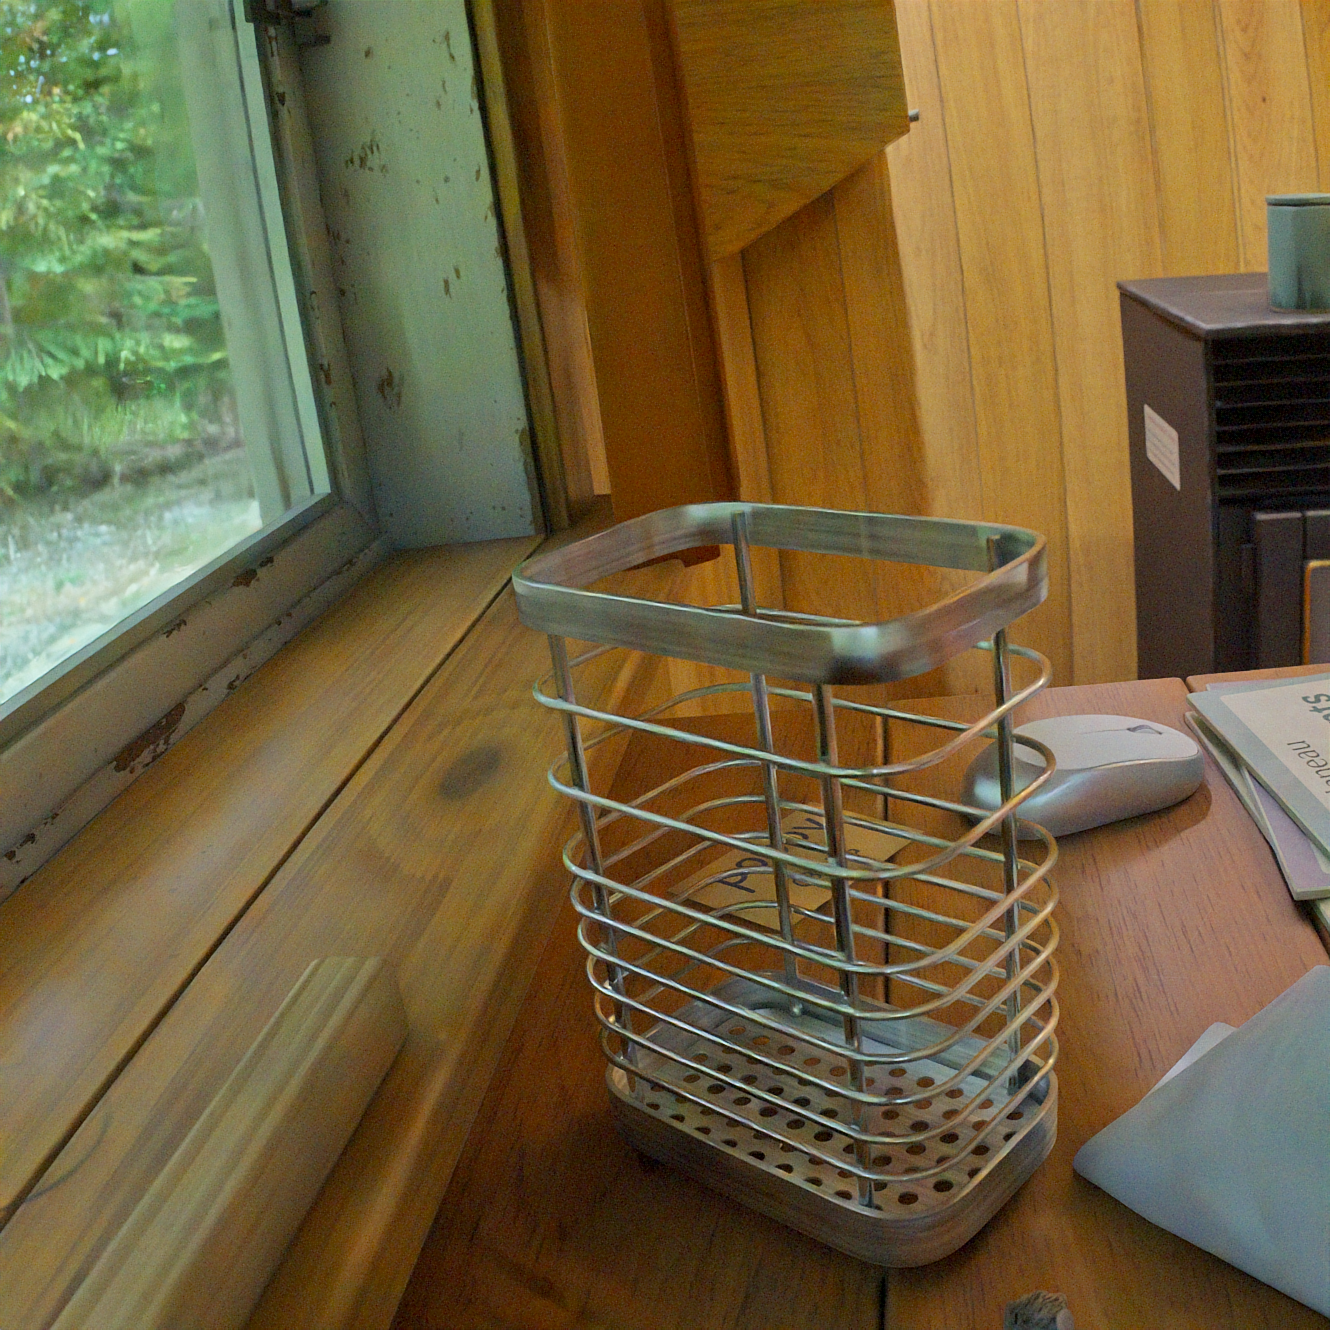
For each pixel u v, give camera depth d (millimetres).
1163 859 505
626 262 655
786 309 2118
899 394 2136
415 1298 339
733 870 413
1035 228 2019
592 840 346
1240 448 1386
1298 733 554
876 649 264
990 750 563
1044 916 319
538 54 863
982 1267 324
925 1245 312
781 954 486
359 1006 296
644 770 658
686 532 380
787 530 364
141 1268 215
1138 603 1935
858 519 346
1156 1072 386
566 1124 408
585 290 650
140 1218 228
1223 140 1927
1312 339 1356
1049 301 2053
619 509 683
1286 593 1397
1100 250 2015
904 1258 313
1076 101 1945
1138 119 1939
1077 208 1999
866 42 945
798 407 2166
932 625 267
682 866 560
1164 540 1691
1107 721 570
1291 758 533
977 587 277
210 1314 217
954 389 2121
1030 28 1918
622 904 537
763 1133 330
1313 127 1898
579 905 356
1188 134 1933
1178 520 1588
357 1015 294
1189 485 1504
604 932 354
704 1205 364
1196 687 656
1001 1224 338
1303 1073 293
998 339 2084
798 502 2217
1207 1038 379
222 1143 249
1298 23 1844
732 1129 371
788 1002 420
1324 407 1373
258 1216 239
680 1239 352
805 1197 327
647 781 645
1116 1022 414
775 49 956
